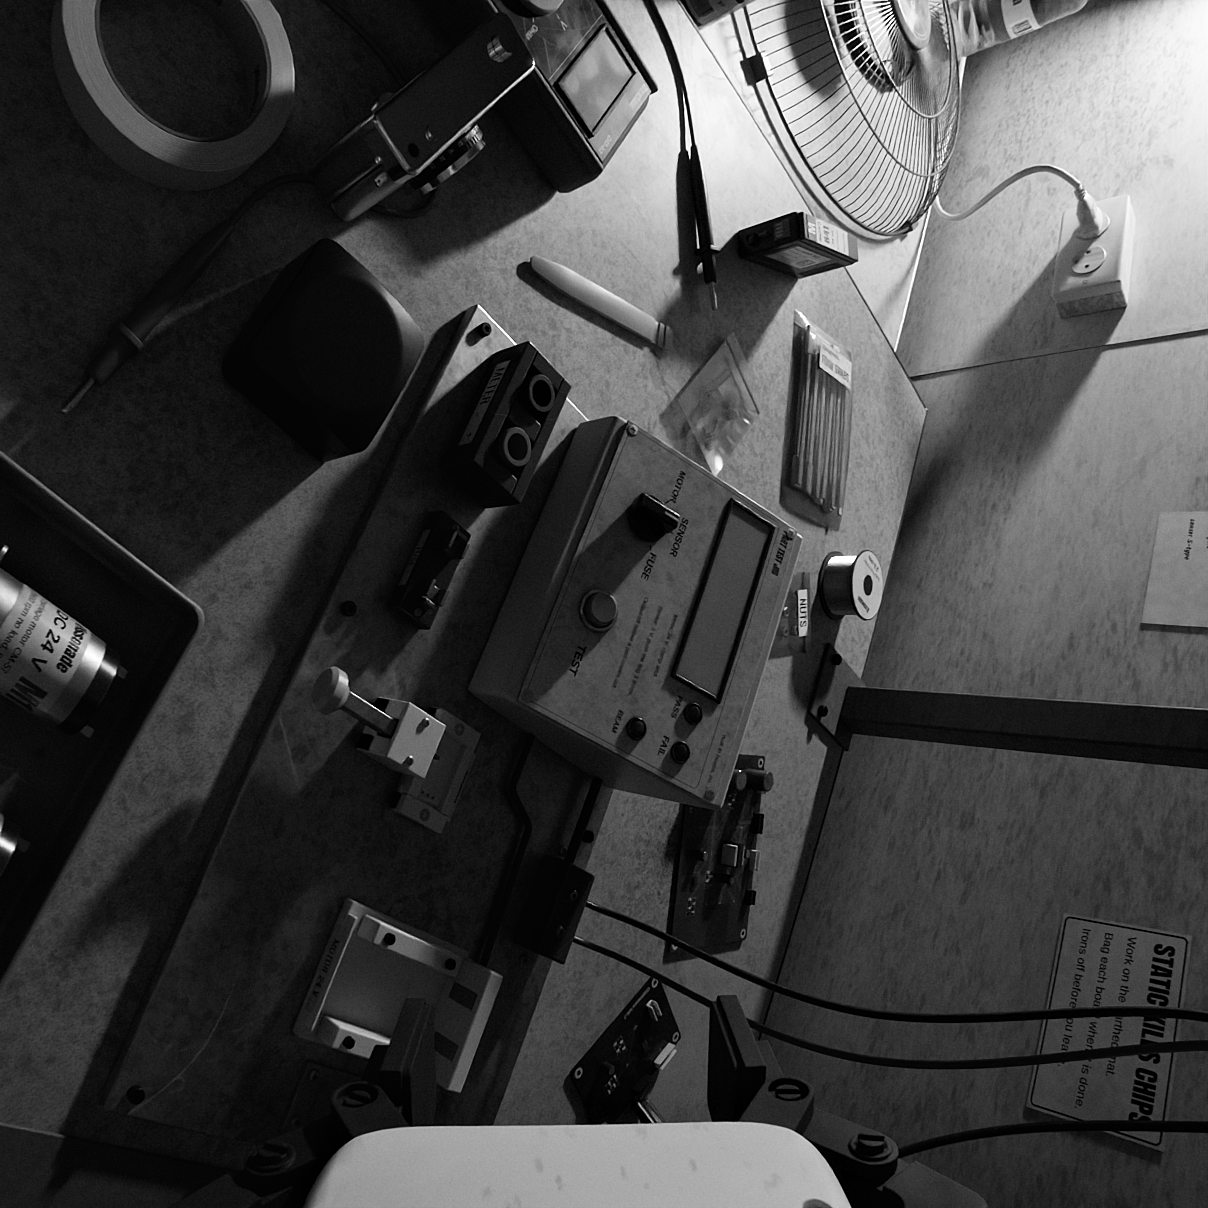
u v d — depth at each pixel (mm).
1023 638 728
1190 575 650
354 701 390
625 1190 140
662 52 588
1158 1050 301
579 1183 142
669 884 597
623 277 561
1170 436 716
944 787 714
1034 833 645
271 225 394
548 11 453
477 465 433
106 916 344
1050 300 876
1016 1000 595
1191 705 607
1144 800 600
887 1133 608
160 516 362
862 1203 168
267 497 397
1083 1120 494
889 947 679
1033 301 891
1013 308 905
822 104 831
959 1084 593
